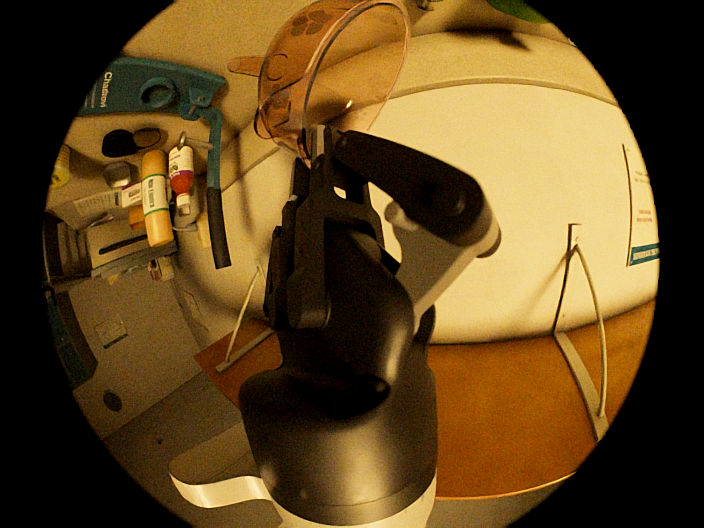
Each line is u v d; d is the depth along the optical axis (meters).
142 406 0.731
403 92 0.169
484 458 0.069
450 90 0.150
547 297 0.161
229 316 0.632
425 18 0.078
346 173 0.067
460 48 0.100
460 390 0.165
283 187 0.312
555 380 0.094
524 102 0.104
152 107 0.085
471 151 0.170
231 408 1.236
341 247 0.052
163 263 0.678
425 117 0.180
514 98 0.110
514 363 0.160
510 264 0.185
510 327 0.201
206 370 0.266
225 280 0.541
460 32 0.084
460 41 0.093
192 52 0.060
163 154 0.204
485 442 0.085
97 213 0.196
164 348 1.374
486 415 0.115
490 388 0.146
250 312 0.514
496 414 0.109
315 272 0.052
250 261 0.426
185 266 0.835
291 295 0.053
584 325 0.119
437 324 0.258
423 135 0.191
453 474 0.068
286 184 0.307
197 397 1.285
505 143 0.144
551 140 0.104
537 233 0.155
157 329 1.353
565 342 0.123
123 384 0.626
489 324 0.218
